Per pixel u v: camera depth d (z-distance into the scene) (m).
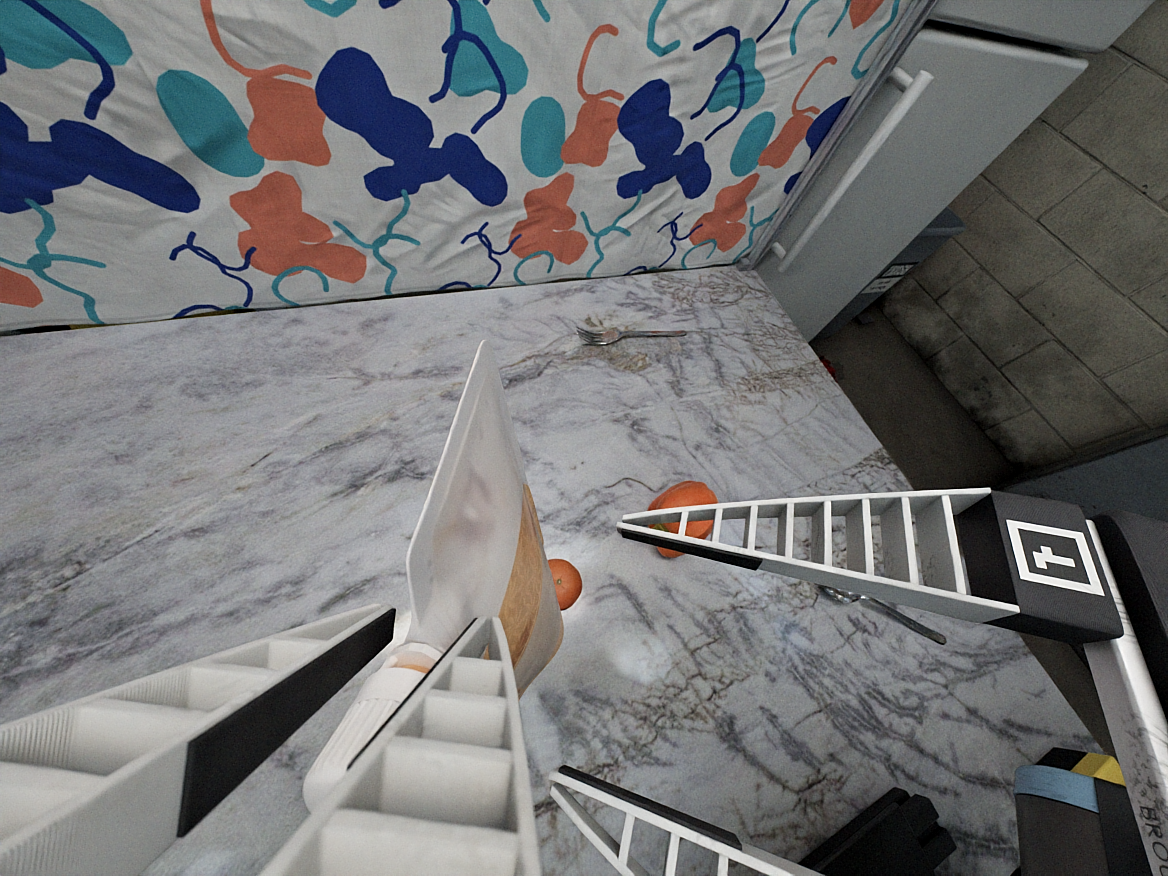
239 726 0.054
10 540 0.364
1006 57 0.663
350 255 0.509
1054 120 1.452
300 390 0.487
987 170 1.639
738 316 0.722
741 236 0.737
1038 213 1.537
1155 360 1.368
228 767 0.053
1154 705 0.098
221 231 0.436
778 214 0.702
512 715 0.059
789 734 0.423
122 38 0.303
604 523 0.489
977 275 1.740
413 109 0.405
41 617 0.344
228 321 0.509
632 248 0.662
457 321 0.585
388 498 0.450
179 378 0.463
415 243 0.529
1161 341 1.349
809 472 0.591
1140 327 1.381
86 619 0.350
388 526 0.436
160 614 0.362
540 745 0.375
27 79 0.305
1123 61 1.296
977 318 1.772
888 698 0.462
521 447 0.513
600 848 0.098
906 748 0.440
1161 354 1.354
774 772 0.404
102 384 0.443
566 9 0.376
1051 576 0.112
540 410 0.544
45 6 0.281
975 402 1.845
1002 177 1.604
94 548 0.374
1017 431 1.734
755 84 0.505
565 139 0.477
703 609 0.465
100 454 0.411
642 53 0.431
